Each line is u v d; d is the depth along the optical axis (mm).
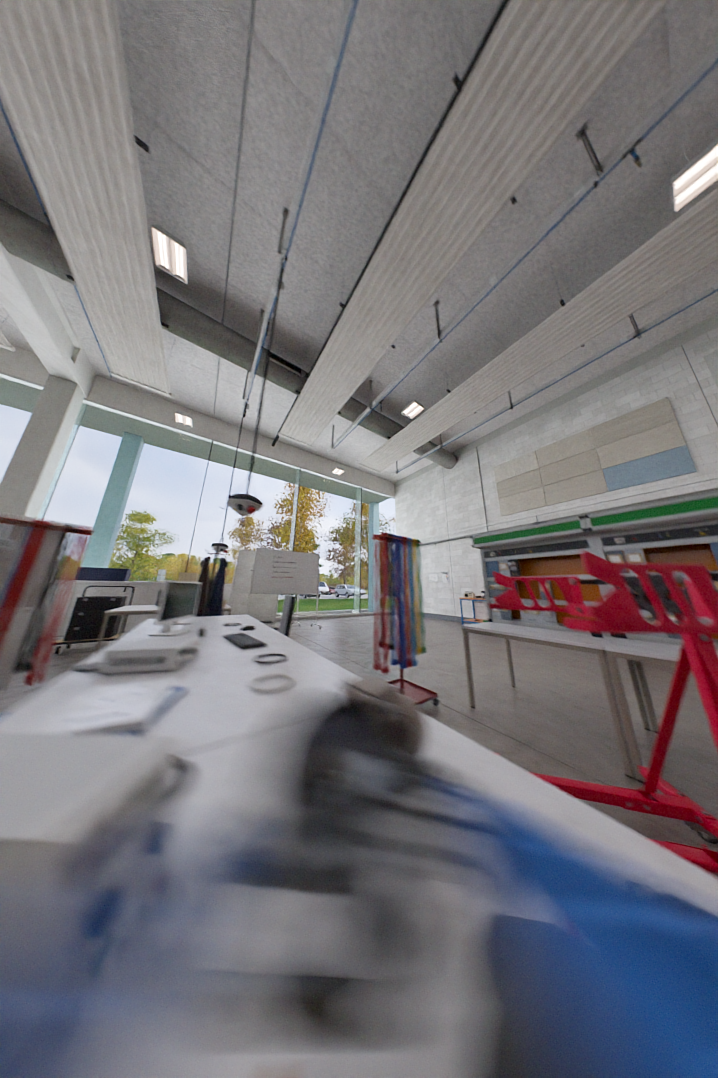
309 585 6590
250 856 68
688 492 4542
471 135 2356
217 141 2895
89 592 5003
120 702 641
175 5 2220
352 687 467
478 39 2339
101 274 3464
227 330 4692
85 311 4458
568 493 6054
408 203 2769
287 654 1252
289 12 2241
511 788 423
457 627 6899
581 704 2284
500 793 413
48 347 4668
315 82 2549
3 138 2897
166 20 2280
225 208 3407
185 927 52
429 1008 200
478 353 5436
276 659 1162
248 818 361
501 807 65
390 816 102
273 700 740
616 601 750
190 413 7259
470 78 2097
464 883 54
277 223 3540
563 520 2118
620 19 1876
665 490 4778
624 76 2496
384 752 98
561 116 2262
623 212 3389
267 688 827
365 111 2700
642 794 1138
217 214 3463
